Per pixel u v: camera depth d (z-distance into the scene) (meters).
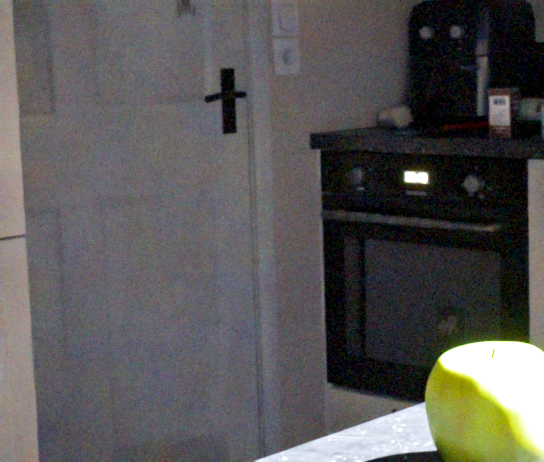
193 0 3.092
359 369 3.388
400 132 3.318
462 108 3.412
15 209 2.044
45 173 2.827
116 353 3.008
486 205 3.118
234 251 3.233
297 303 3.391
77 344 2.919
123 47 2.955
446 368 0.756
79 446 2.942
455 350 0.776
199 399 3.192
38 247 2.832
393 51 3.587
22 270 2.061
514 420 0.734
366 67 3.514
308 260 3.409
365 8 3.495
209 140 3.150
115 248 2.981
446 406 0.747
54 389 2.890
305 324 3.418
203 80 3.139
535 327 3.015
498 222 3.039
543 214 2.965
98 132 2.918
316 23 3.368
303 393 3.431
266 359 3.318
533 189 2.974
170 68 3.055
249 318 3.285
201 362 3.188
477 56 3.372
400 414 0.888
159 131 3.040
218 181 3.180
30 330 2.079
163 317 3.093
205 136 3.140
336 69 3.432
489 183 3.051
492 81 3.376
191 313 3.154
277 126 3.295
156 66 3.025
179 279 3.120
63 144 2.854
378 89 3.554
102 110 2.925
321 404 3.483
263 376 3.318
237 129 3.211
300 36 3.330
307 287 3.413
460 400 0.741
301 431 3.436
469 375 0.742
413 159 3.191
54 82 2.829
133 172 2.995
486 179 3.055
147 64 3.006
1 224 2.028
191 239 3.137
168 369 3.115
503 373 0.738
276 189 3.309
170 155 3.068
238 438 3.288
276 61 3.265
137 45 2.982
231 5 3.169
